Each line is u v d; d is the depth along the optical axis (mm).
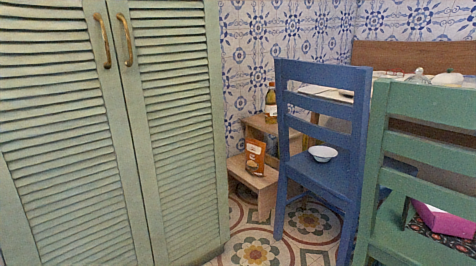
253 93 1810
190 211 1125
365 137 921
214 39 967
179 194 1066
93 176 858
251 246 1425
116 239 963
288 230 1523
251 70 1746
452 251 812
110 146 865
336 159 1321
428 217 870
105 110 821
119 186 912
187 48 919
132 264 1027
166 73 903
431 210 864
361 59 2253
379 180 766
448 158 615
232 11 1550
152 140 935
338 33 2160
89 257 926
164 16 848
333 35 2131
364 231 859
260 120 1738
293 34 1878
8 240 774
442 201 659
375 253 864
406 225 899
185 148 1025
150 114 911
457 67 1788
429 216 866
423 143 644
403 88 634
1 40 656
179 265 1162
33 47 689
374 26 2142
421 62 1925
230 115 1745
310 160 1319
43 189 791
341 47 2232
